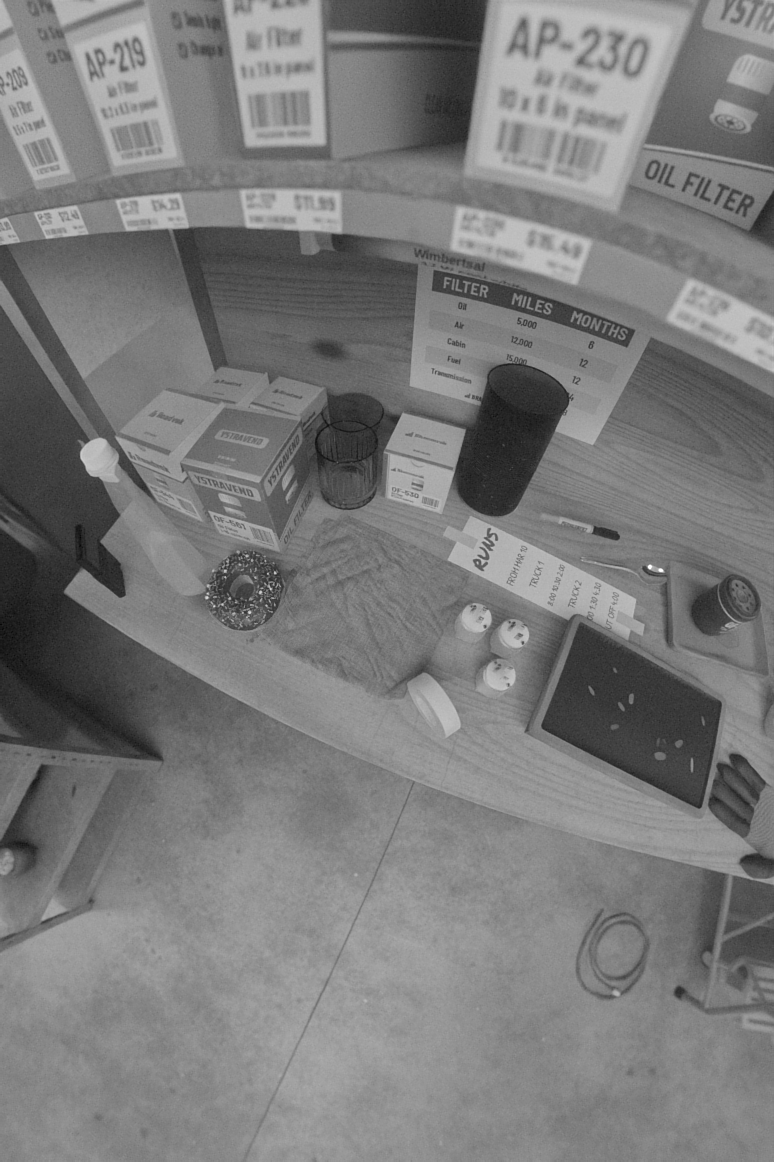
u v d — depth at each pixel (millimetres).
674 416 394
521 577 514
